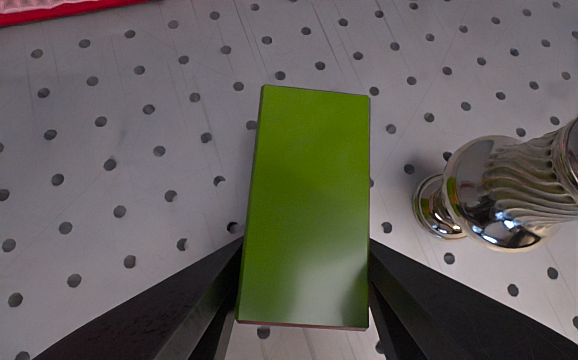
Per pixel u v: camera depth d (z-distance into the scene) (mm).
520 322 53
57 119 153
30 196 142
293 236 86
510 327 51
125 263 140
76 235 139
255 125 166
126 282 136
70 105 155
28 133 150
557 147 82
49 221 140
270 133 94
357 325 81
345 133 96
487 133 171
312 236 86
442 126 170
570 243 158
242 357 132
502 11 195
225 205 148
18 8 161
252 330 135
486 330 51
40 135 150
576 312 149
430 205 148
